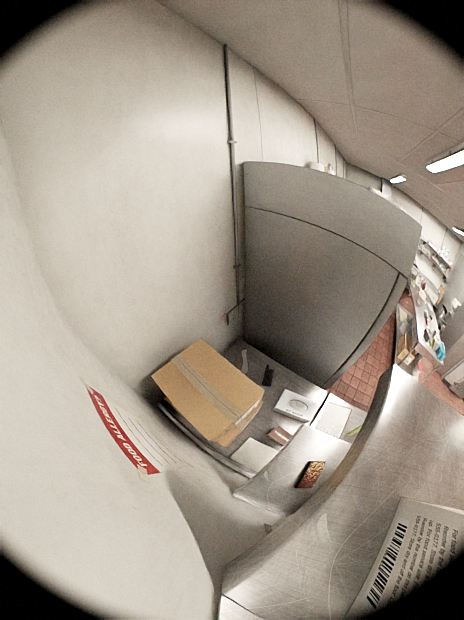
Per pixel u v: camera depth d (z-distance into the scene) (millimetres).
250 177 566
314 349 881
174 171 386
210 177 494
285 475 251
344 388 1644
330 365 851
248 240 785
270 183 535
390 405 82
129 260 436
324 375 930
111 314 453
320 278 643
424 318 1097
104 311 427
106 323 446
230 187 587
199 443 658
